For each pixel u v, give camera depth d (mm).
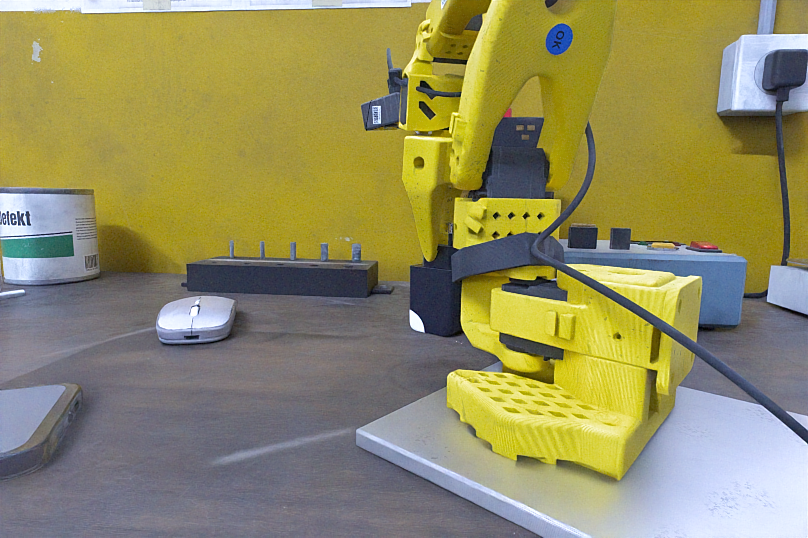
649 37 601
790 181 608
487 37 211
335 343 370
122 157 690
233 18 648
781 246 619
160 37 661
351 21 633
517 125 544
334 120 653
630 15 599
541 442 189
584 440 185
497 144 545
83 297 516
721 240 626
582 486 175
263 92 657
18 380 286
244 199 681
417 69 341
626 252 422
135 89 674
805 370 328
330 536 159
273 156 668
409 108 346
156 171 688
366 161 657
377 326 421
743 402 252
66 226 585
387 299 533
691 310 201
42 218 568
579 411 197
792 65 528
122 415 244
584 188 233
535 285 236
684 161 617
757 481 180
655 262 411
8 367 307
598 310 197
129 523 164
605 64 226
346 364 324
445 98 349
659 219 629
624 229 443
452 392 233
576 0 211
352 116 650
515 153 248
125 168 692
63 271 587
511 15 205
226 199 683
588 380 203
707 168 615
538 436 189
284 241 684
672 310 177
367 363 326
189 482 188
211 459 204
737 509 163
